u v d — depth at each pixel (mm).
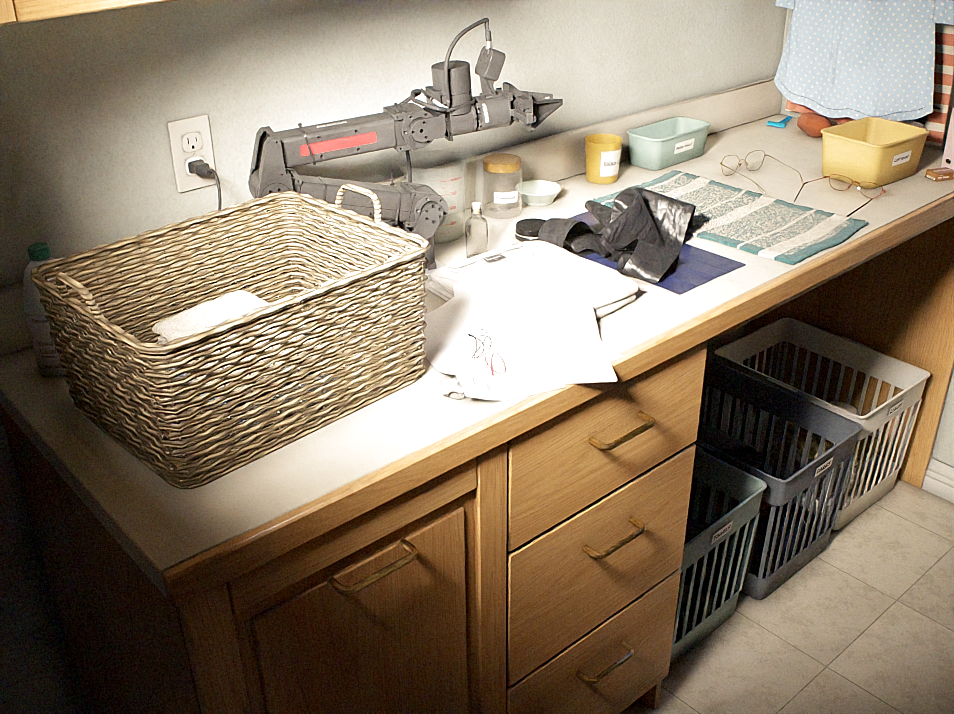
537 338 1441
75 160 1440
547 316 1472
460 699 1471
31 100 1367
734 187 2063
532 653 1556
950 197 2016
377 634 1286
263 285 1500
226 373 1117
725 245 1795
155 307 1380
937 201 1994
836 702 2001
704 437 2390
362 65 1715
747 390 2492
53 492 1368
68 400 1336
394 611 1292
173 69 1490
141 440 1175
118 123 1463
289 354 1176
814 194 2039
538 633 1547
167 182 1551
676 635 2138
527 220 1846
